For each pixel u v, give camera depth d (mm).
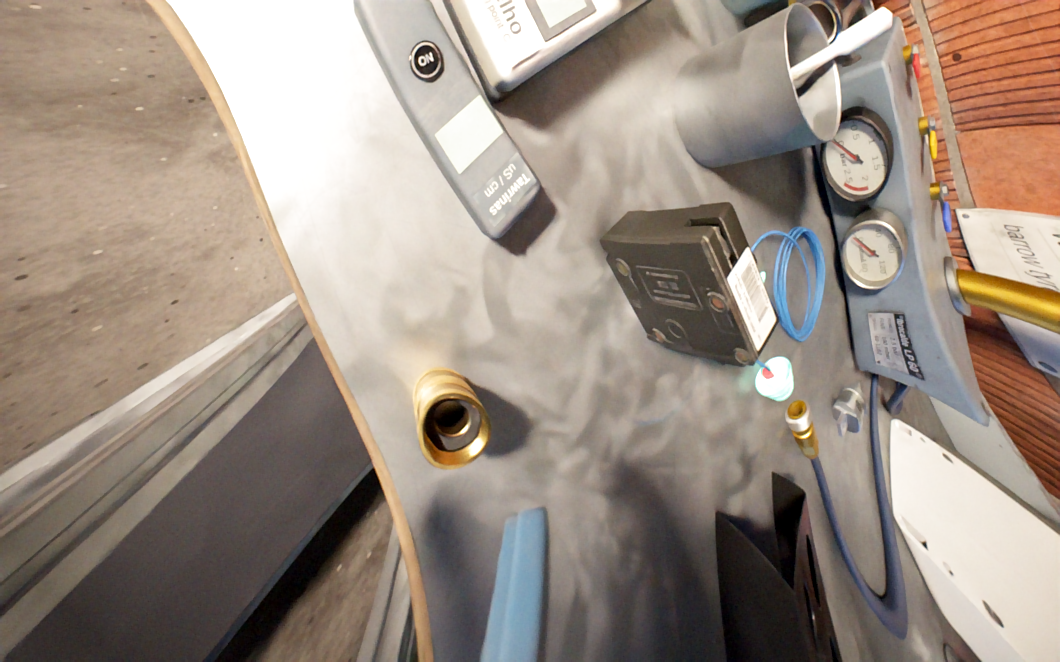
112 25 609
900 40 315
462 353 143
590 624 139
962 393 253
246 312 600
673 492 178
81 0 606
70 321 542
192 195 597
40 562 172
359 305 122
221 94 108
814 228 318
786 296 276
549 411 156
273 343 261
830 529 255
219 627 432
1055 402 405
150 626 417
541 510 71
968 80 349
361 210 134
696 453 195
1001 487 397
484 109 157
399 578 361
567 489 147
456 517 119
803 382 274
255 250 623
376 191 140
